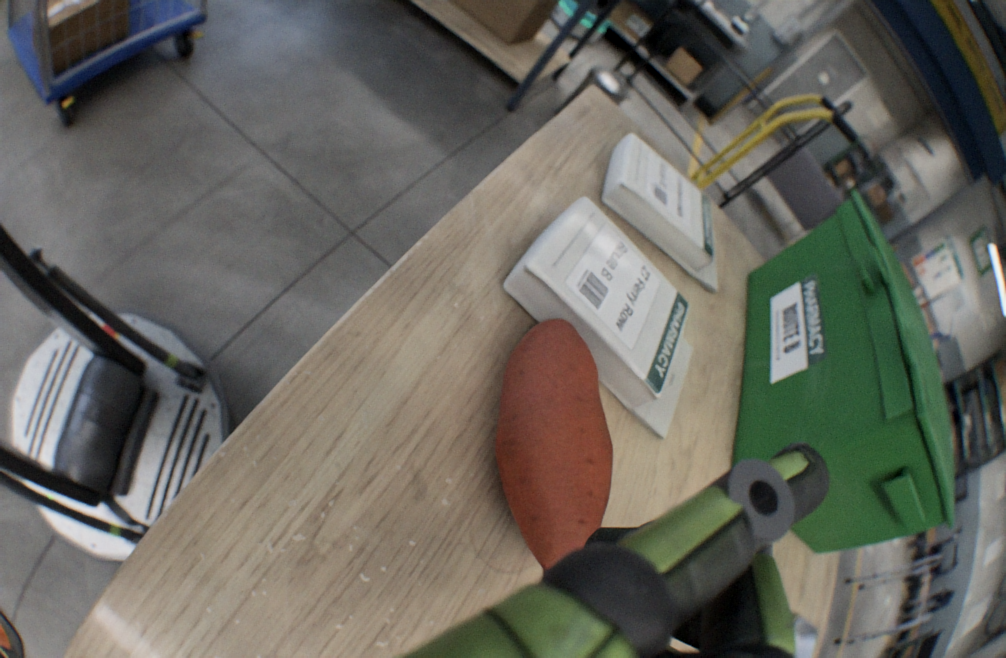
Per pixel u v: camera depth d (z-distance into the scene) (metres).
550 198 0.438
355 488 0.229
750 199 3.480
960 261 2.998
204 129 1.232
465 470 0.265
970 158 2.312
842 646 1.576
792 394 0.374
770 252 3.146
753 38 3.232
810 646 0.299
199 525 0.178
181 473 0.633
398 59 1.893
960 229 2.835
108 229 0.942
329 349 0.260
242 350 1.019
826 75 4.800
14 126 0.823
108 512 0.525
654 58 3.410
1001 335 2.815
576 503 0.217
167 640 0.136
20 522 0.499
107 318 0.531
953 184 2.759
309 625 0.179
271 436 0.219
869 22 3.832
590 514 0.218
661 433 0.350
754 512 0.060
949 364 3.663
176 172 1.121
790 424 0.351
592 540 0.106
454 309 0.319
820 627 0.353
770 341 0.460
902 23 2.133
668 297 0.387
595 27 2.209
